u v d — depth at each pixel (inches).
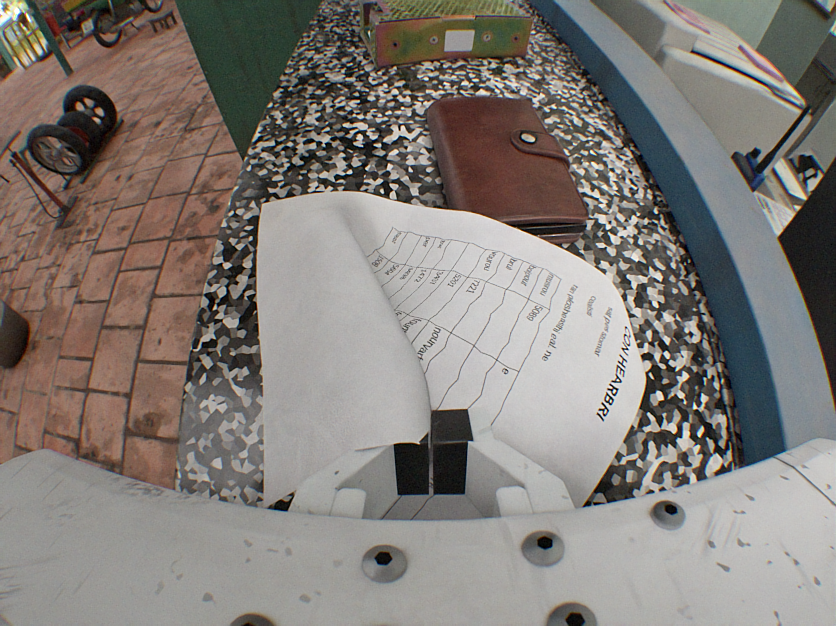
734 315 5.23
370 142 7.81
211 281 6.22
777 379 4.14
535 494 2.30
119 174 61.62
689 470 4.68
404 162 7.50
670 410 5.16
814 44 16.51
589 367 4.53
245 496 4.62
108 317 46.28
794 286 4.97
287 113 8.46
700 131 6.99
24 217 58.71
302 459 3.40
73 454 36.20
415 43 8.91
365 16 10.10
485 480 2.89
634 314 5.95
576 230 6.44
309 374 4.13
